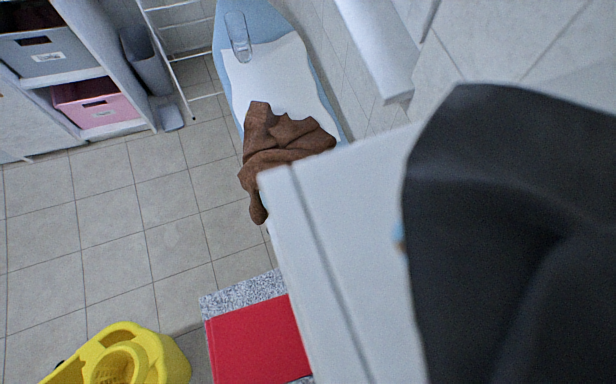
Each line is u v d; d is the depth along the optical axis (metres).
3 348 1.753
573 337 0.238
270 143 1.120
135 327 1.359
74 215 1.998
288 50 1.307
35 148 2.010
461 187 0.270
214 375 0.865
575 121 0.312
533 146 0.303
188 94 2.326
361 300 0.257
